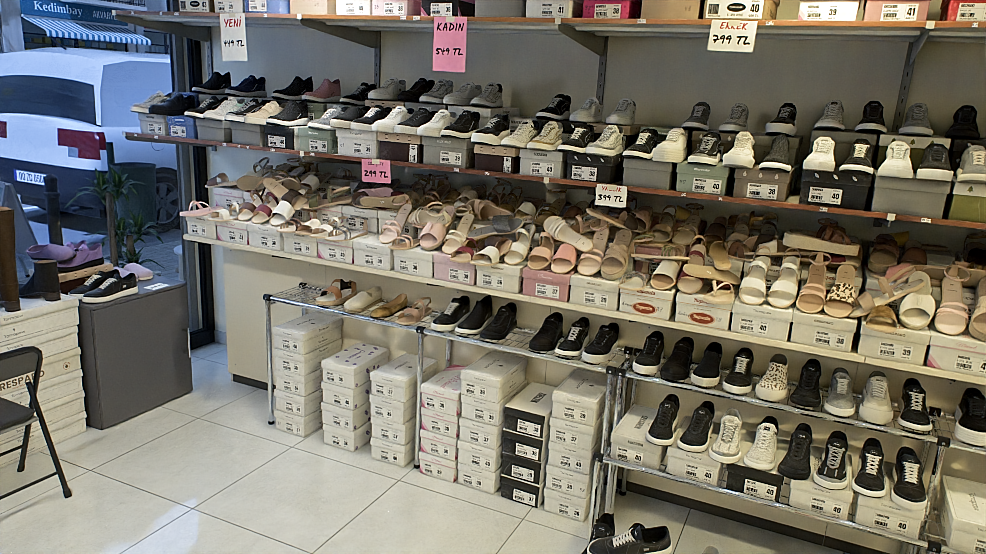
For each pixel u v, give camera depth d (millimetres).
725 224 3086
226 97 3786
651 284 2751
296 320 3625
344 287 3590
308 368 3519
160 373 3796
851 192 2477
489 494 3176
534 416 2990
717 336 2922
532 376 3323
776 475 2458
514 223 3072
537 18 2785
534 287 2943
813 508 2430
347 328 3723
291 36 4026
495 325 3102
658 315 2751
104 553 2667
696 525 3033
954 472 2662
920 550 2495
